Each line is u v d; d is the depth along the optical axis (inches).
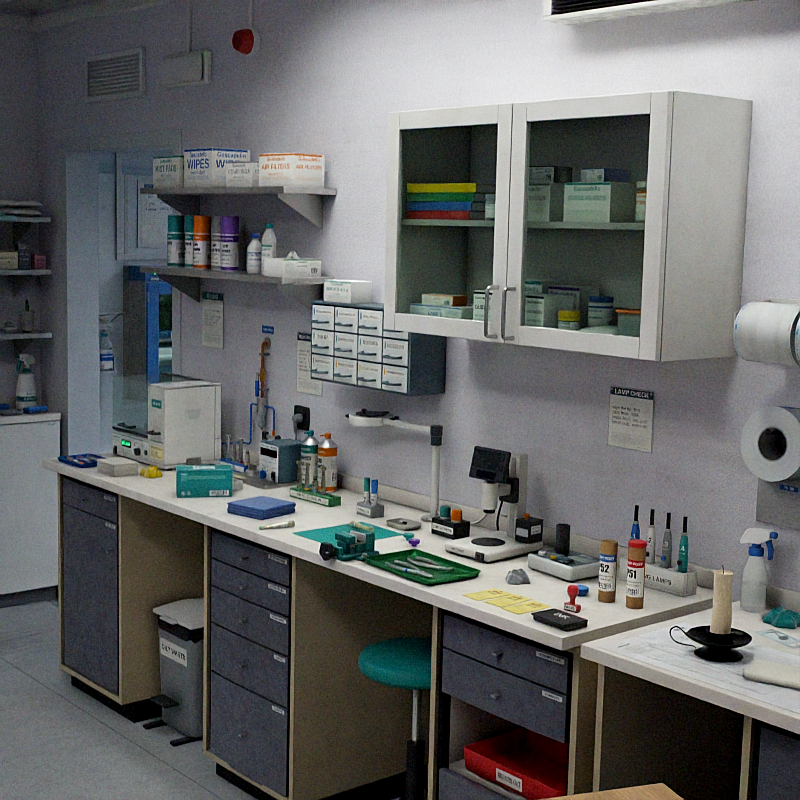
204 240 191.63
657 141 118.06
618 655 110.32
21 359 241.56
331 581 152.97
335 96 174.00
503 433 153.72
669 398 134.73
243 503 160.04
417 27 160.68
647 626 118.64
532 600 126.06
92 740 179.44
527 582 131.69
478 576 134.27
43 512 239.89
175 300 208.39
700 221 121.71
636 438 138.19
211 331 200.99
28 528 238.34
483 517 155.47
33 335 237.05
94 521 186.93
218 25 194.38
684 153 119.09
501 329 132.44
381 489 170.81
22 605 241.05
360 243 171.94
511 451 152.89
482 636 126.02
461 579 132.56
